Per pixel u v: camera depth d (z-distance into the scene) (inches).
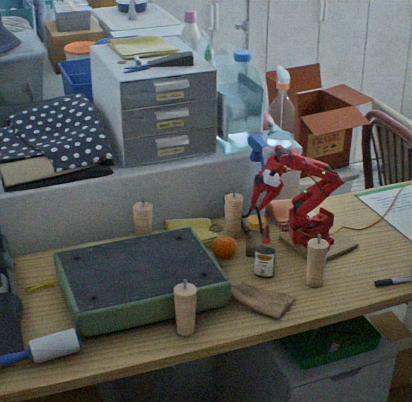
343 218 80.51
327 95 106.03
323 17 142.24
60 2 105.23
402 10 148.47
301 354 71.79
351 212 81.72
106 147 73.42
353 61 149.92
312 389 69.91
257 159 74.85
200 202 79.63
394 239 76.65
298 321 64.32
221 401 90.83
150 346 61.14
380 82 155.16
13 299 61.07
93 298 61.74
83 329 60.18
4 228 72.05
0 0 115.58
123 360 59.49
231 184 80.06
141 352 60.43
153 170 75.72
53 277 69.87
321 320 65.01
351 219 80.33
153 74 72.74
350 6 143.33
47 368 58.36
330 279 70.09
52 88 97.52
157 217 78.43
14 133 77.32
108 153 73.17
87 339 61.78
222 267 71.81
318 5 140.52
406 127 98.93
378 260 73.06
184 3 130.06
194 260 66.87
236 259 73.09
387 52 152.11
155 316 62.43
